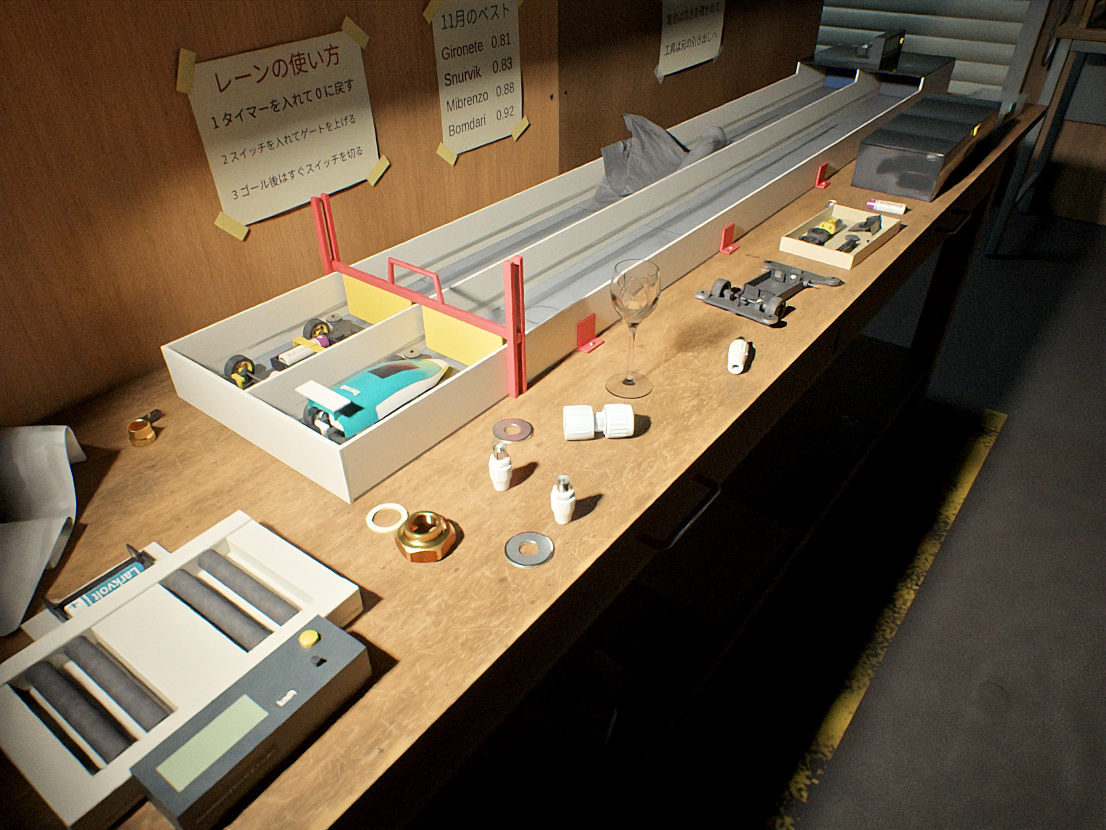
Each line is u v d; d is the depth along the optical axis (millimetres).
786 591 1442
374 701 441
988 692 1262
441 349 737
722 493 1428
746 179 1162
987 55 2808
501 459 570
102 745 395
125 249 682
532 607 496
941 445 1800
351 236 877
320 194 749
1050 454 1769
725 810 1108
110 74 622
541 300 842
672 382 712
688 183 1072
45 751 394
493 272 801
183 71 664
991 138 1335
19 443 564
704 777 1148
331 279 786
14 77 572
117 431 657
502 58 962
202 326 770
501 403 686
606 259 929
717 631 1170
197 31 664
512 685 579
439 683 451
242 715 401
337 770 408
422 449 623
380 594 506
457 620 488
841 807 1110
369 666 445
